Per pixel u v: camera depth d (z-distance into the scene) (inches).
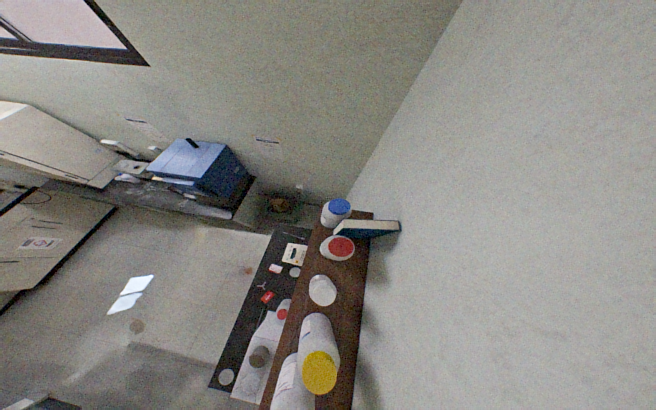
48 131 51.73
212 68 29.23
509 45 9.96
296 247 51.88
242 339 42.83
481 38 12.72
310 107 33.48
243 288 77.05
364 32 21.21
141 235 89.73
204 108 38.82
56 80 38.44
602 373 4.26
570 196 5.70
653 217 4.17
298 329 19.74
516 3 10.32
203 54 27.22
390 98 28.86
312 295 15.81
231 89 32.65
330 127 37.70
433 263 11.17
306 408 12.24
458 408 7.29
